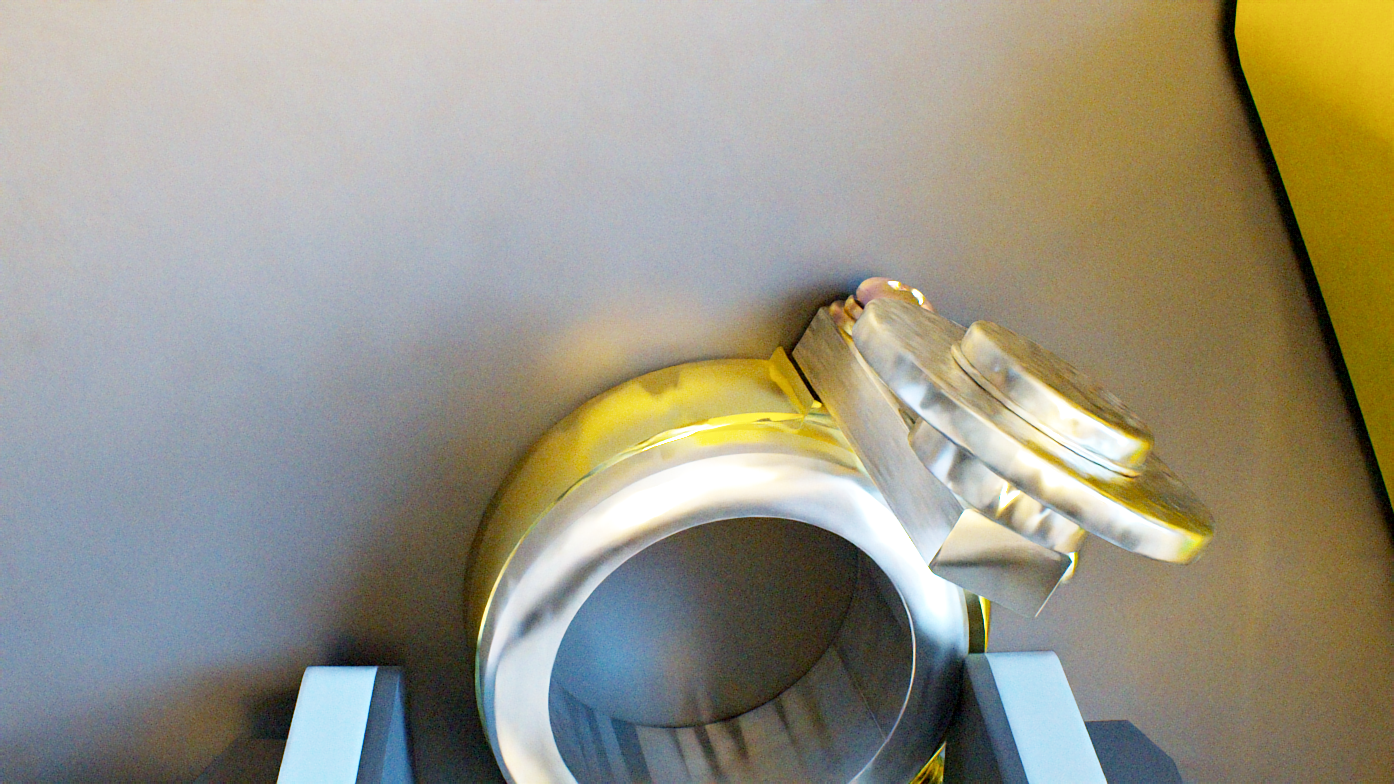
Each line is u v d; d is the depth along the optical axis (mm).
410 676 136
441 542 132
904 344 100
